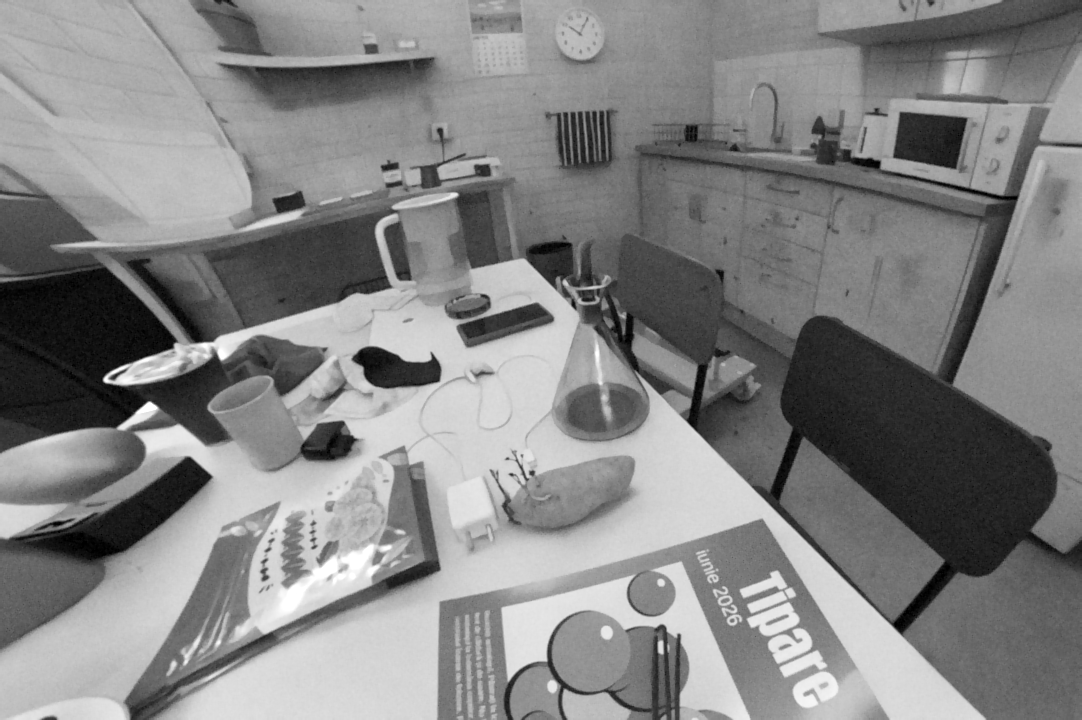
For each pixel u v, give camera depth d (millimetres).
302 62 1384
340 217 1471
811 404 630
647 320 984
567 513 340
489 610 291
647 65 2315
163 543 326
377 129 1804
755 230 1882
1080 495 909
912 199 1183
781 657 258
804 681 243
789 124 2138
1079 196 765
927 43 1366
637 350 1717
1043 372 936
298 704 225
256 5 1384
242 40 1312
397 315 769
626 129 2465
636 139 2529
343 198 1537
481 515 344
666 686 221
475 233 2330
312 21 1468
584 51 2085
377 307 802
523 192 2355
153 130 1281
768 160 1615
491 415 502
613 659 262
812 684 240
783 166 1558
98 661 253
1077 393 871
